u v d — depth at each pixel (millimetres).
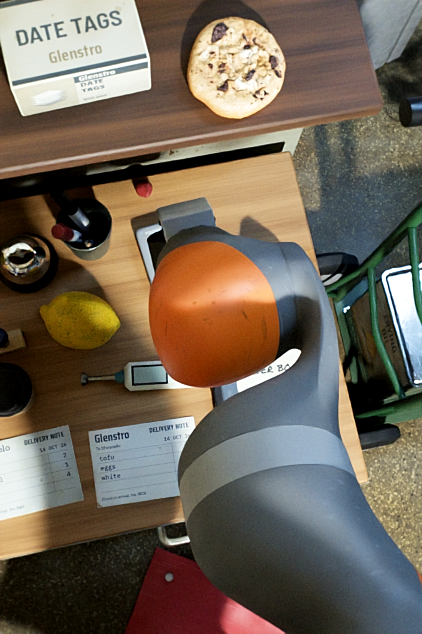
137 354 1093
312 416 608
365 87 693
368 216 1991
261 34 683
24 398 969
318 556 538
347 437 1085
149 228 1107
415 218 1318
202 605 1786
